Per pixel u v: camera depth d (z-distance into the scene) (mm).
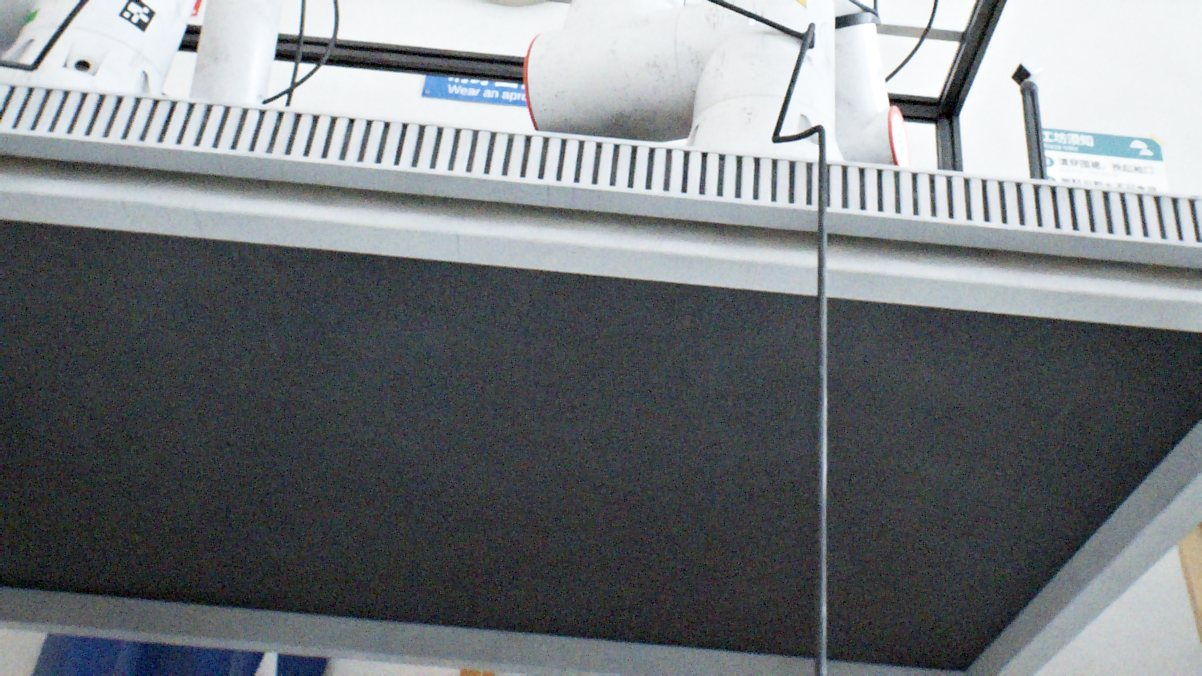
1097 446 1323
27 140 972
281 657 2349
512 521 1590
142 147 970
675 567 1682
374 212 996
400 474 1496
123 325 1249
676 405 1310
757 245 1004
